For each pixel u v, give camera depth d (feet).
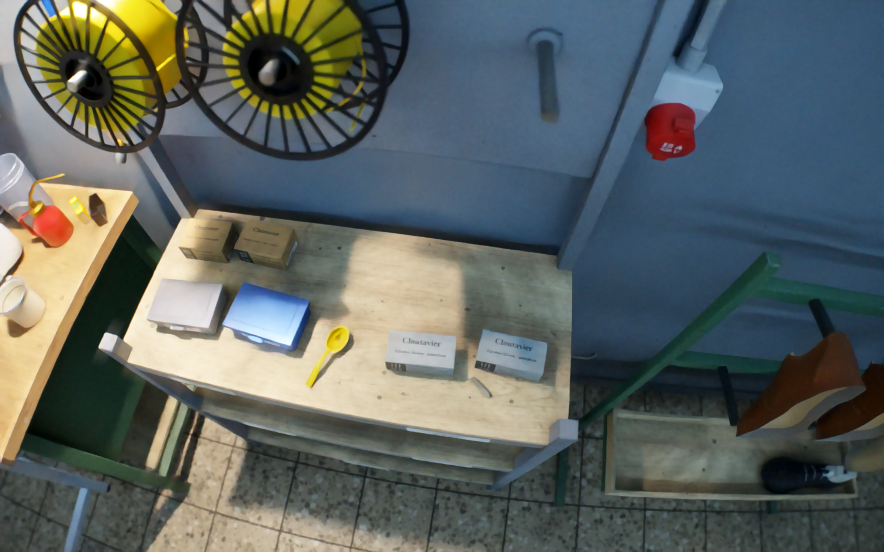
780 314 3.578
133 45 1.460
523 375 2.669
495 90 2.045
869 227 2.467
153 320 2.708
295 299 2.810
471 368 2.745
